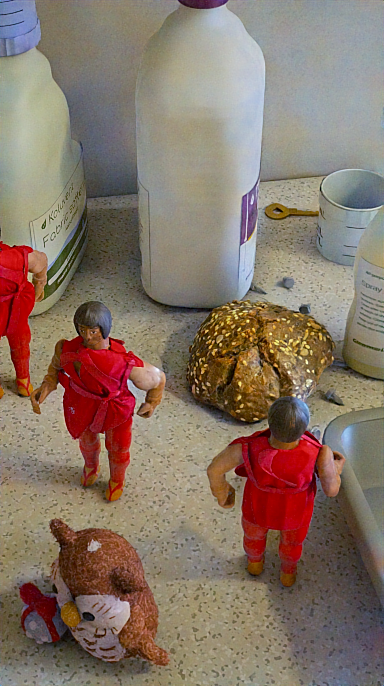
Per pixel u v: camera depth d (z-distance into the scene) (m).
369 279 0.805
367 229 0.802
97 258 0.980
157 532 0.753
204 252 0.882
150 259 0.902
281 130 1.043
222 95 0.798
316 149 1.065
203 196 0.846
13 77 0.812
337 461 0.672
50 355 0.885
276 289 0.950
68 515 0.764
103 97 0.986
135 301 0.936
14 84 0.811
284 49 0.986
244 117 0.807
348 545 0.747
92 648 0.660
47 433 0.821
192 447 0.812
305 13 0.966
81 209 0.943
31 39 0.804
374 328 0.833
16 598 0.713
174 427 0.827
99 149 1.021
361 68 1.014
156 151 0.826
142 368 0.696
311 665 0.678
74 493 0.778
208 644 0.689
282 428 0.615
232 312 0.861
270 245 0.996
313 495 0.665
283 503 0.656
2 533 0.752
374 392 0.857
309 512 0.668
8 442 0.814
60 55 0.951
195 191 0.843
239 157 0.827
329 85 1.020
